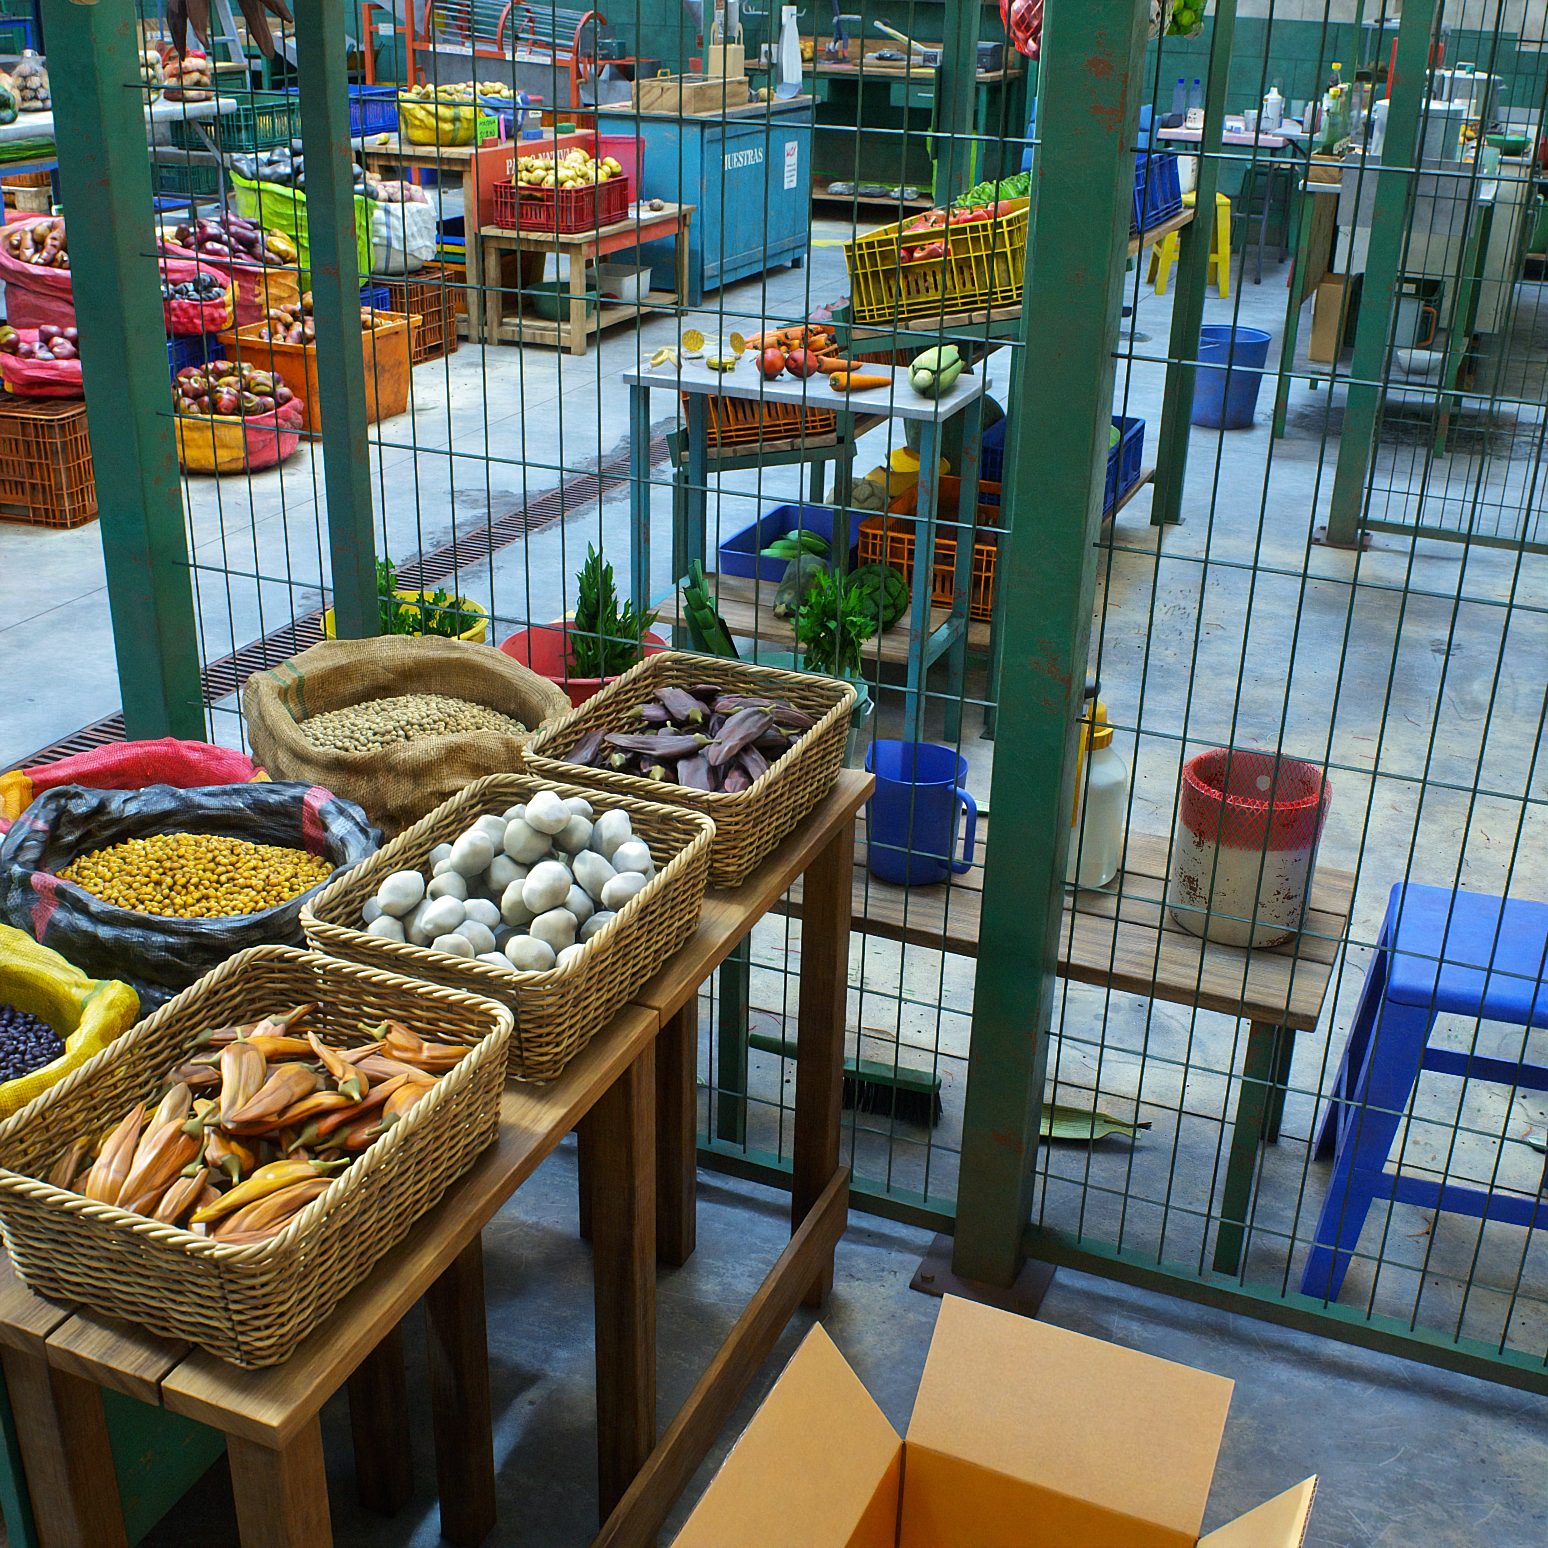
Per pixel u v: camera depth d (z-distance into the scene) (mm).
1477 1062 2491
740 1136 2584
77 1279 1207
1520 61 9658
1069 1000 2975
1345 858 3462
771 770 1786
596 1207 1680
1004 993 2164
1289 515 5529
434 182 11938
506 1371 2177
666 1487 1832
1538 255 9585
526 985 1428
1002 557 3777
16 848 1740
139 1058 1350
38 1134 1261
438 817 1682
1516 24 9600
